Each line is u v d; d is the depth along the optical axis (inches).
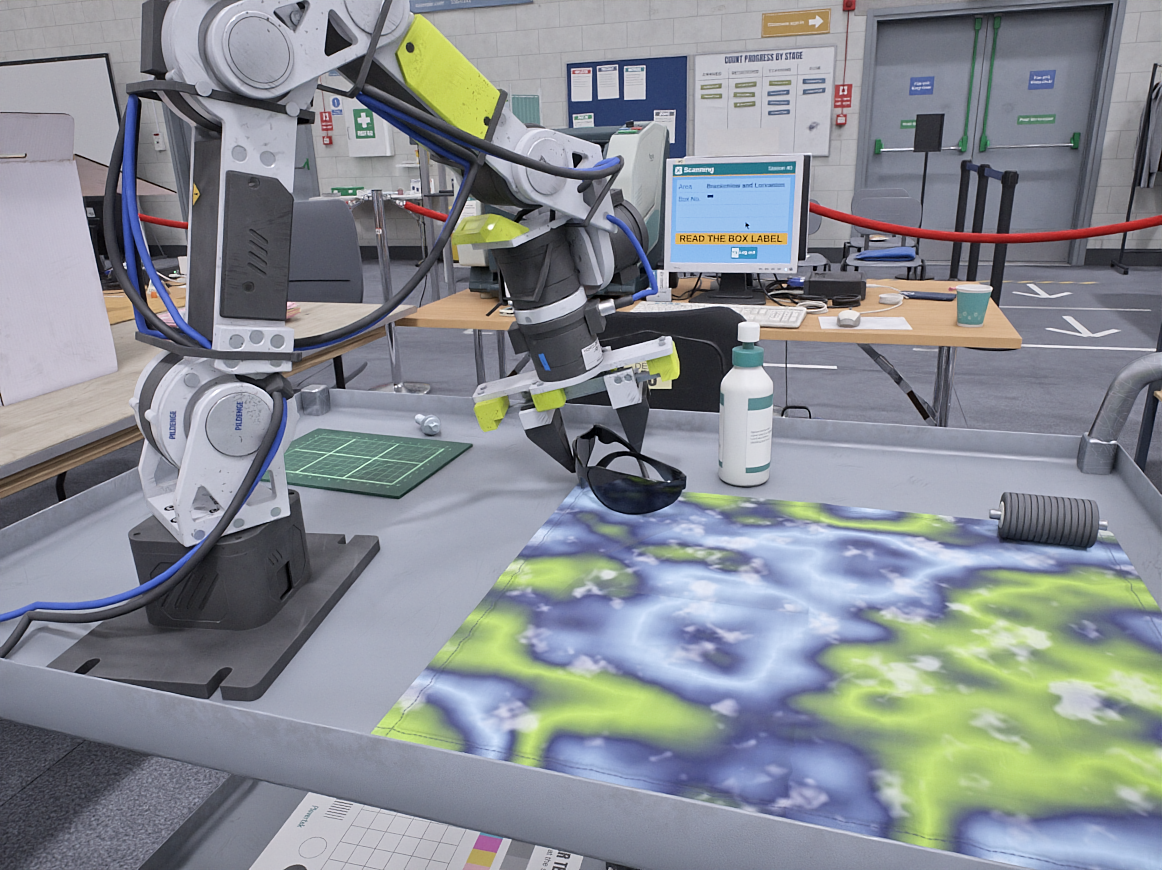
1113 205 283.30
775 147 96.58
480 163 21.09
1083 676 17.16
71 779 65.95
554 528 24.63
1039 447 28.24
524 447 31.42
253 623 19.30
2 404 58.45
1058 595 20.16
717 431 31.59
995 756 15.06
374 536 23.76
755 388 25.93
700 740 15.73
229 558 18.65
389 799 15.11
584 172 20.65
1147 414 112.59
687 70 310.12
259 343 18.42
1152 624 18.86
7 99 394.40
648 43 311.93
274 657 18.21
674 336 54.14
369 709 16.99
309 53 17.60
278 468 19.27
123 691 16.46
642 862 13.73
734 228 92.17
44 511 24.79
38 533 24.65
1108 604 19.71
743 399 26.05
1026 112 287.58
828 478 27.60
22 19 392.93
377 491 27.54
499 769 14.04
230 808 33.17
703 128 315.17
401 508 26.46
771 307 85.93
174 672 17.80
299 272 120.77
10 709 17.85
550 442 27.12
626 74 317.31
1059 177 290.79
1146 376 25.75
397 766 14.77
